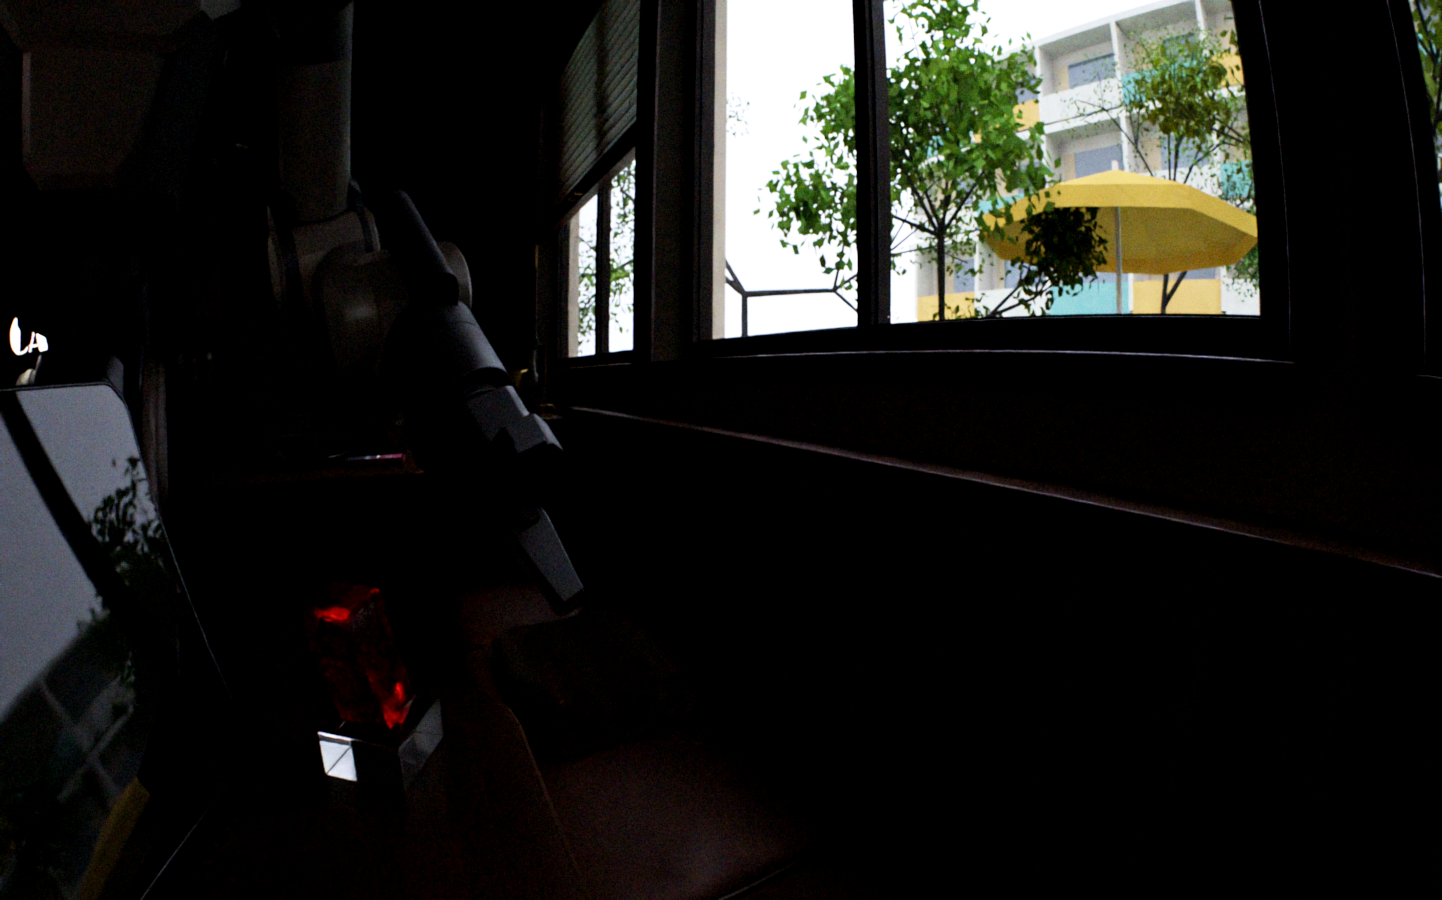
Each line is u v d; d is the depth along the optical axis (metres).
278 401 2.966
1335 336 0.335
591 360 2.517
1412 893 0.166
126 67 0.253
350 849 0.193
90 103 0.234
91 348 0.294
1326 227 0.330
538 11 3.042
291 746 0.247
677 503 1.186
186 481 1.321
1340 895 0.223
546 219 2.930
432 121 3.315
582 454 1.813
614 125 1.986
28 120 0.188
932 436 0.816
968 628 0.592
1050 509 0.519
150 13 0.252
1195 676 0.372
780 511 0.905
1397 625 0.226
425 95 3.265
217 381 2.494
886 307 1.076
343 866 0.183
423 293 0.374
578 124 2.496
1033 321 0.756
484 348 0.402
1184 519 0.404
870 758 0.717
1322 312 0.345
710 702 0.989
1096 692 0.452
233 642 1.986
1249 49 0.431
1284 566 0.317
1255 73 0.431
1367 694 0.242
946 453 0.794
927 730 0.619
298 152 0.484
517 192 3.526
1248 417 0.431
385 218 0.389
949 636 0.608
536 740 0.853
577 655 1.049
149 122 0.289
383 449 1.533
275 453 1.244
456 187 3.458
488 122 3.517
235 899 0.147
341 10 0.449
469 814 0.230
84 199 0.255
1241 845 0.305
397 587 2.890
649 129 1.619
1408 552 0.251
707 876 0.615
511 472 0.342
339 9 0.436
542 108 2.925
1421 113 0.256
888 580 0.711
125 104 0.262
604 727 0.860
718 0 1.657
